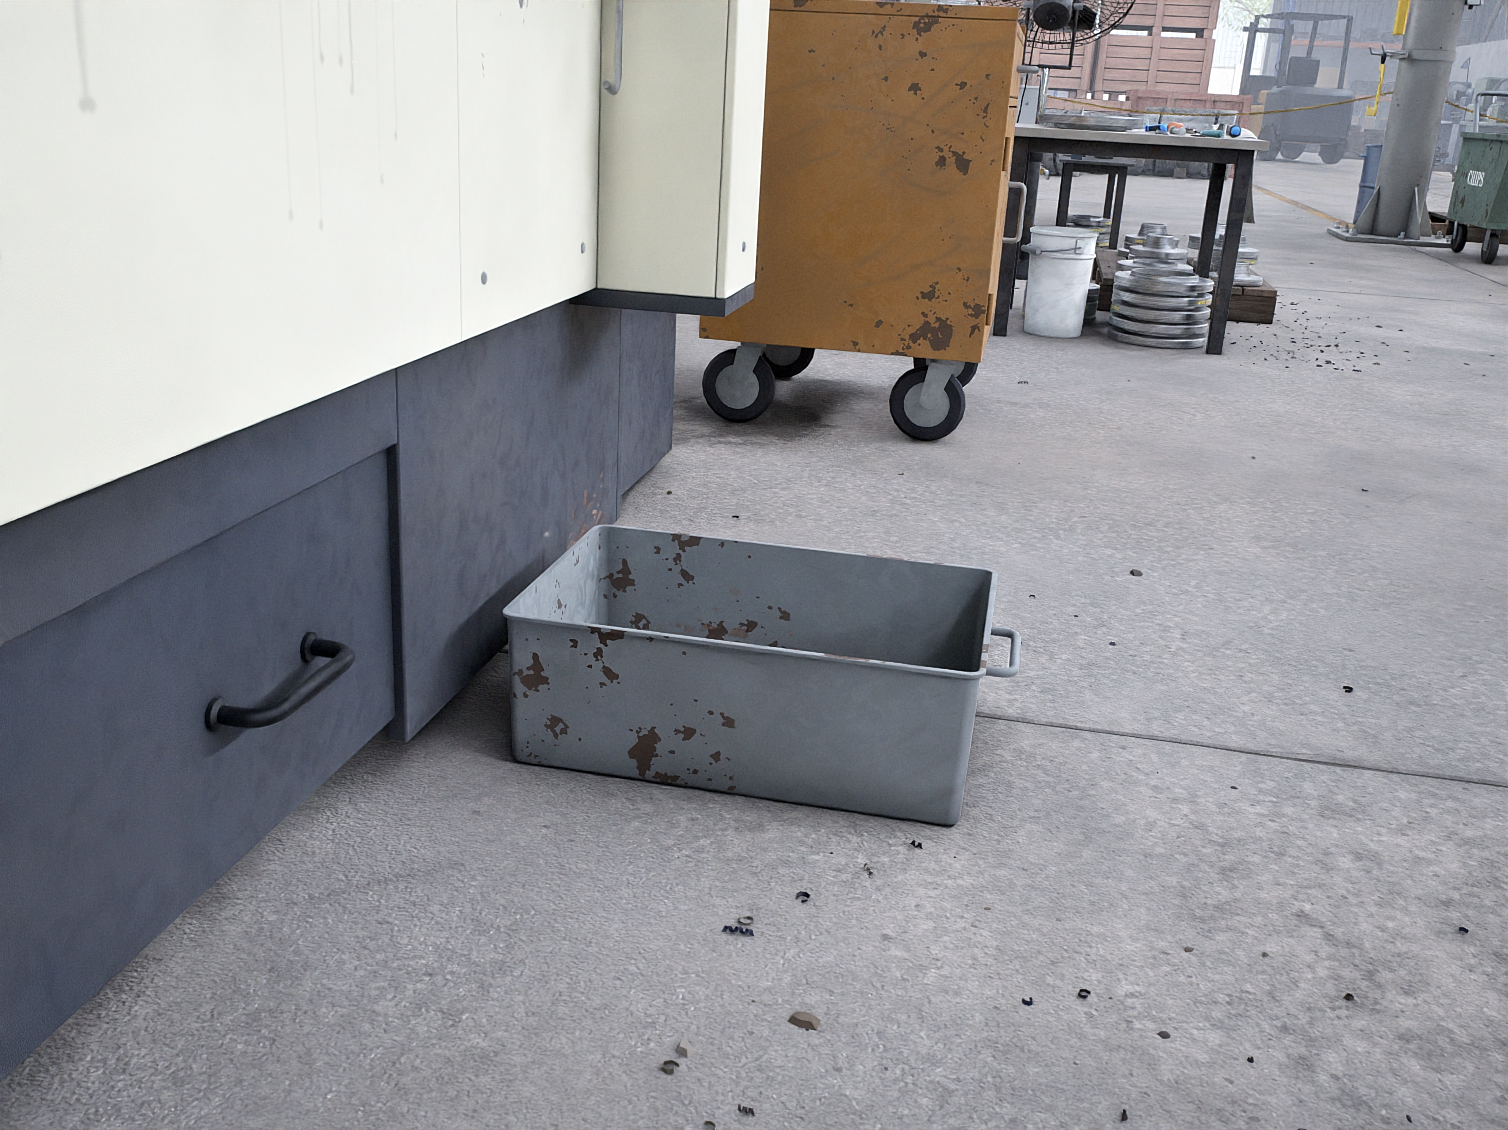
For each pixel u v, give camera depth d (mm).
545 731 1354
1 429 675
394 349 1084
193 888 967
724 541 1571
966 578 1524
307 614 1081
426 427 1232
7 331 671
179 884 949
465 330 1217
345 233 986
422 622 1274
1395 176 7853
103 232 731
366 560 1171
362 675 1189
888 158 2551
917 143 2533
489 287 1259
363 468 1146
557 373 1562
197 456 892
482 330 1255
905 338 2646
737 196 1536
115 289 746
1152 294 3978
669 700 1314
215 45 809
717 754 1322
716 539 1572
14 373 679
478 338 1325
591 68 1464
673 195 1515
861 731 1282
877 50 2498
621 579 1610
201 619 938
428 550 1268
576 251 1485
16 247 670
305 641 1077
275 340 911
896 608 1551
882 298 2632
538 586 1406
